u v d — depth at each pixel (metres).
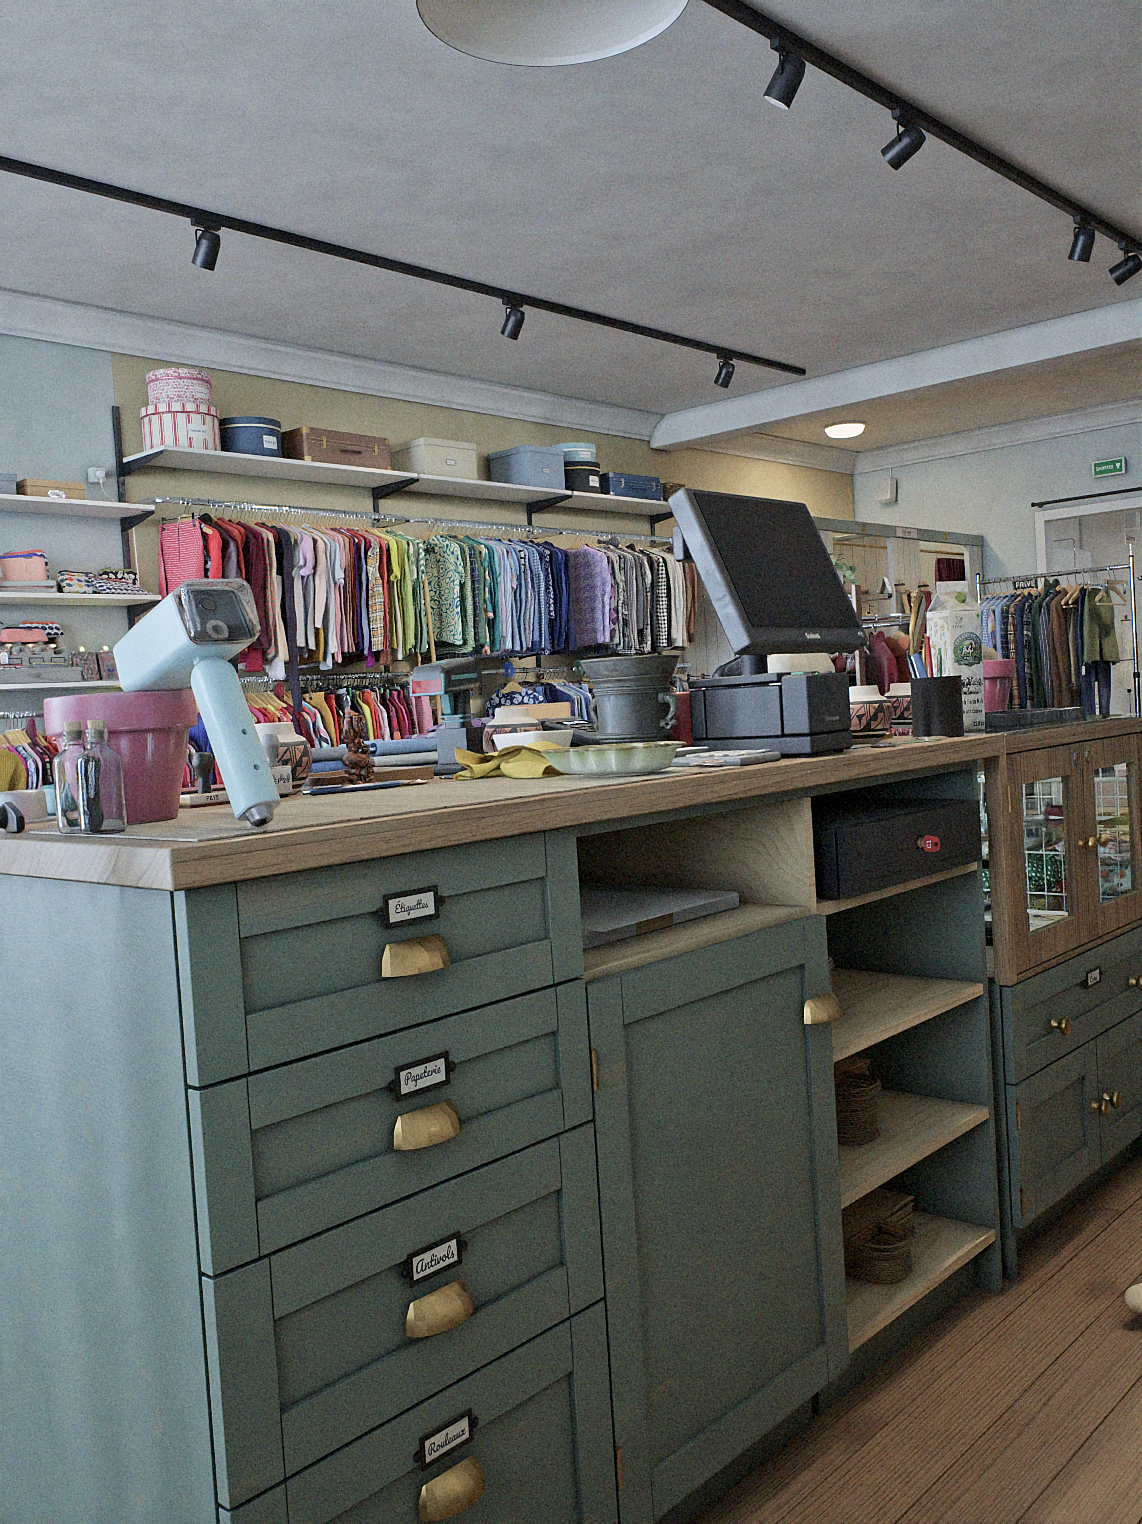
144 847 1.049
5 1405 1.353
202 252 4.815
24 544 5.727
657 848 1.932
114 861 1.080
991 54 3.992
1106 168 4.959
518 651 7.329
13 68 3.717
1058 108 4.404
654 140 4.462
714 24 3.712
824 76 4.069
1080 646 6.885
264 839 1.083
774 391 8.235
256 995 1.106
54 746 5.408
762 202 5.090
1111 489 9.489
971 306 6.695
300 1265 1.126
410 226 5.115
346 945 1.177
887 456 10.602
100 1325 1.198
